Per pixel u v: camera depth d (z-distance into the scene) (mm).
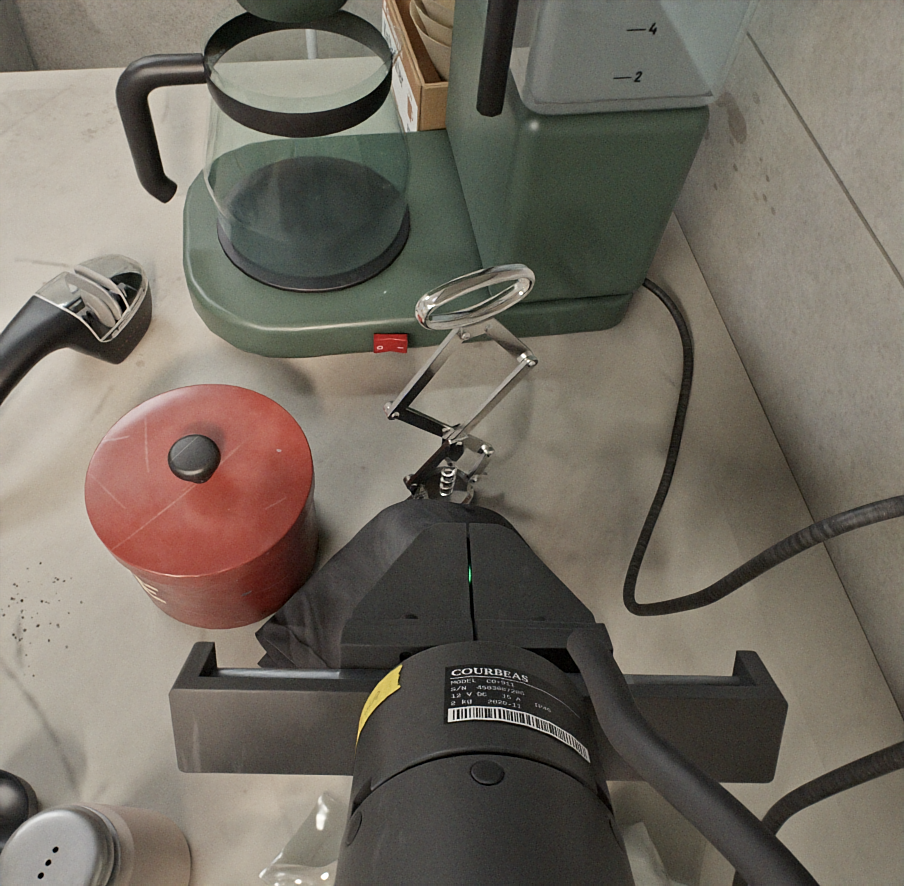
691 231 609
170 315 551
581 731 172
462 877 126
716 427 526
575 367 546
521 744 156
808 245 468
